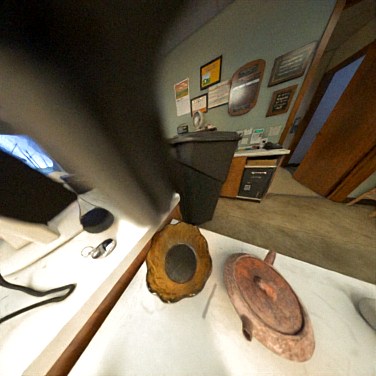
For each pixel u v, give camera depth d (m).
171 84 1.473
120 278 0.189
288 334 0.106
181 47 1.217
